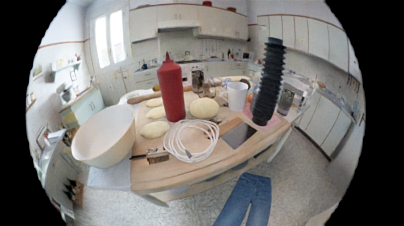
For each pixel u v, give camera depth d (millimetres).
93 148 228
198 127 339
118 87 1916
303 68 1216
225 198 740
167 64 276
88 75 1468
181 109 356
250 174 908
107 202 557
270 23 1277
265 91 260
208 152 256
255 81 514
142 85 1692
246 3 1684
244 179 871
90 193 542
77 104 864
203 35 1895
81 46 971
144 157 239
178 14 1395
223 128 315
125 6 1052
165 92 309
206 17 1568
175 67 280
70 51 662
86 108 1094
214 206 684
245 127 320
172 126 344
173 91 308
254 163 794
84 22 698
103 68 1619
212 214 618
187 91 634
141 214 570
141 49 1793
